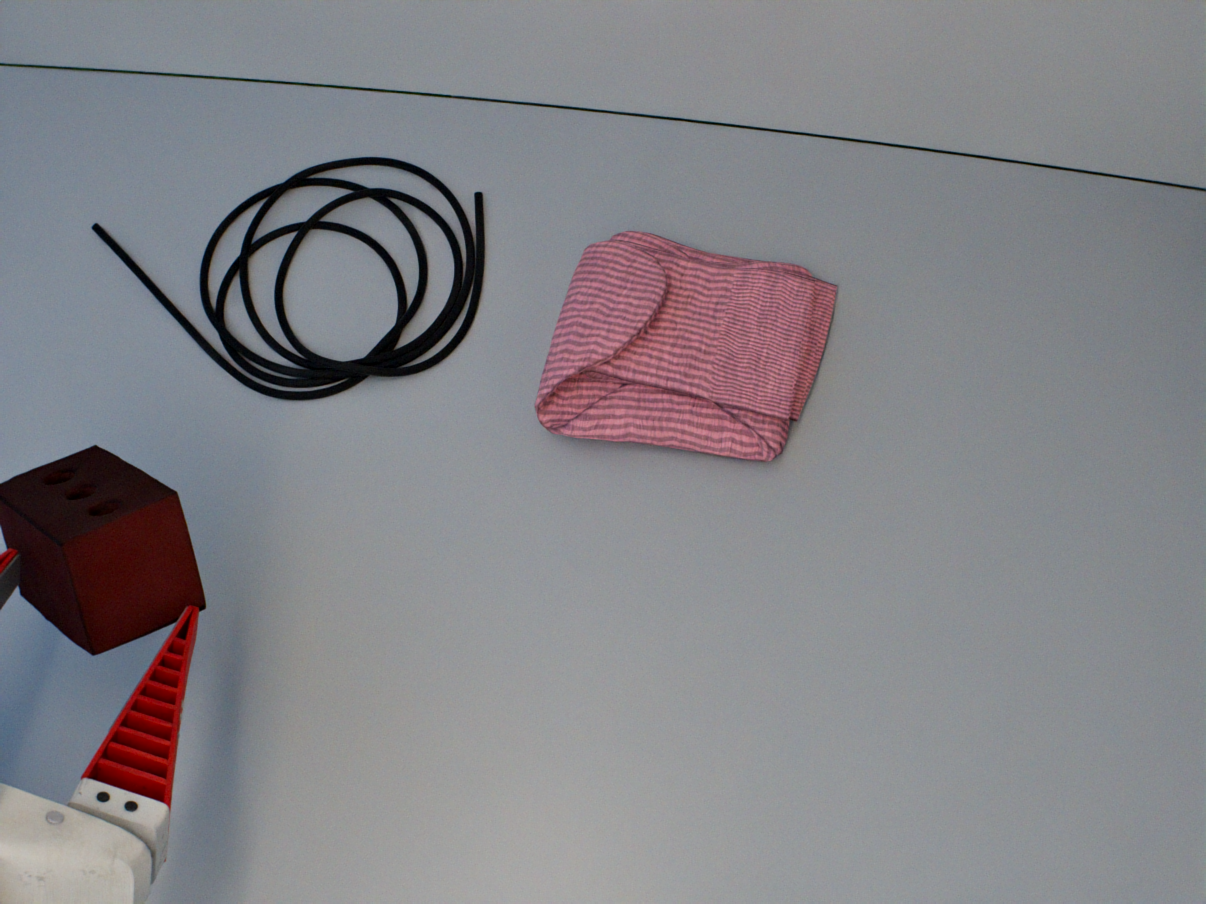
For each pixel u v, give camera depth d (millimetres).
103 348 783
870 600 726
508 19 772
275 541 740
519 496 748
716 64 784
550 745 701
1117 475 749
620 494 748
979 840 681
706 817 687
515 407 767
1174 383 769
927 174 818
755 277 765
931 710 705
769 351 747
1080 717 702
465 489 750
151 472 755
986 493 747
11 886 461
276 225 810
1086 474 750
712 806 689
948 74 763
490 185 817
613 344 731
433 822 687
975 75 760
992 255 799
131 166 826
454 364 776
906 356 776
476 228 803
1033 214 808
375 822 687
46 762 698
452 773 696
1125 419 761
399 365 771
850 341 779
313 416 766
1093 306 786
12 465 757
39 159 830
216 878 677
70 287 797
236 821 687
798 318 756
